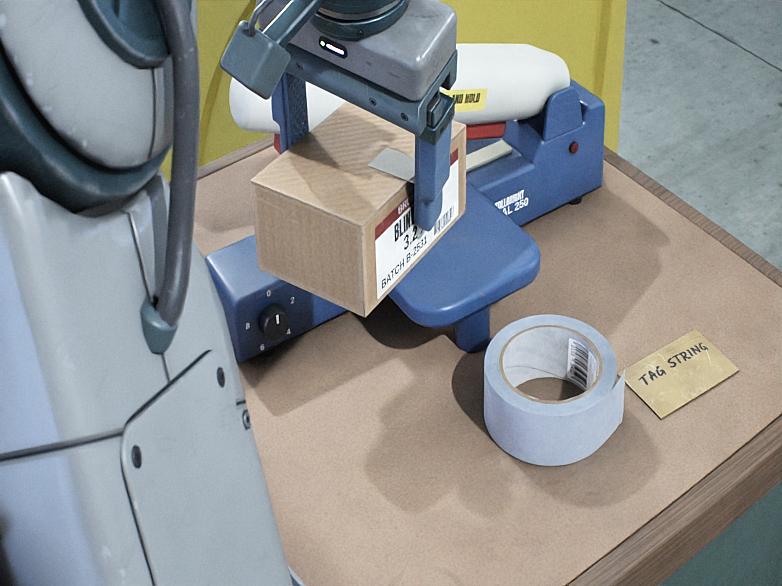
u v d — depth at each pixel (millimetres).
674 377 983
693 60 3471
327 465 945
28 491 234
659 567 875
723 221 2859
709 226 1150
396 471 936
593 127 1149
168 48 249
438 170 692
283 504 917
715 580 1009
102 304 242
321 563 871
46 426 229
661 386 978
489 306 1023
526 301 1082
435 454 947
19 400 229
